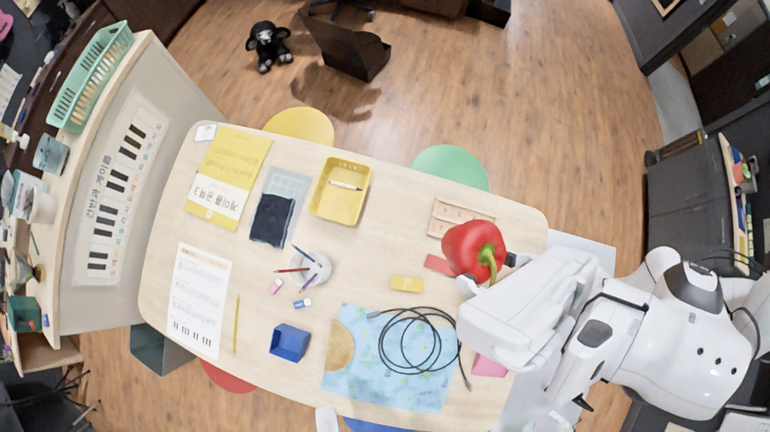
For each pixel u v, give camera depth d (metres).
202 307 0.578
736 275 0.635
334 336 0.576
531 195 1.337
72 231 0.298
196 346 0.552
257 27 1.083
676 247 1.032
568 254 0.289
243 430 0.949
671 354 0.106
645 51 1.658
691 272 0.147
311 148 0.691
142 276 0.565
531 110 1.452
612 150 1.481
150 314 0.546
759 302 0.096
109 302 0.437
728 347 0.069
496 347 0.188
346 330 0.583
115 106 0.364
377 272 0.646
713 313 0.104
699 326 0.100
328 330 0.607
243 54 1.361
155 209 0.628
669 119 1.711
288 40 1.404
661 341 0.119
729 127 0.776
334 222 0.660
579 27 1.764
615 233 1.357
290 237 0.640
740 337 0.068
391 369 0.593
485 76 1.466
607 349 0.138
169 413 0.885
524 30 1.623
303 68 1.366
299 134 0.938
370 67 1.250
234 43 1.377
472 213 0.691
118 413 0.770
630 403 1.137
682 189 1.043
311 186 0.672
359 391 0.580
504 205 0.711
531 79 1.509
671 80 1.922
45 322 0.183
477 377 0.614
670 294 0.150
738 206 0.614
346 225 0.661
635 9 1.668
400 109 1.360
